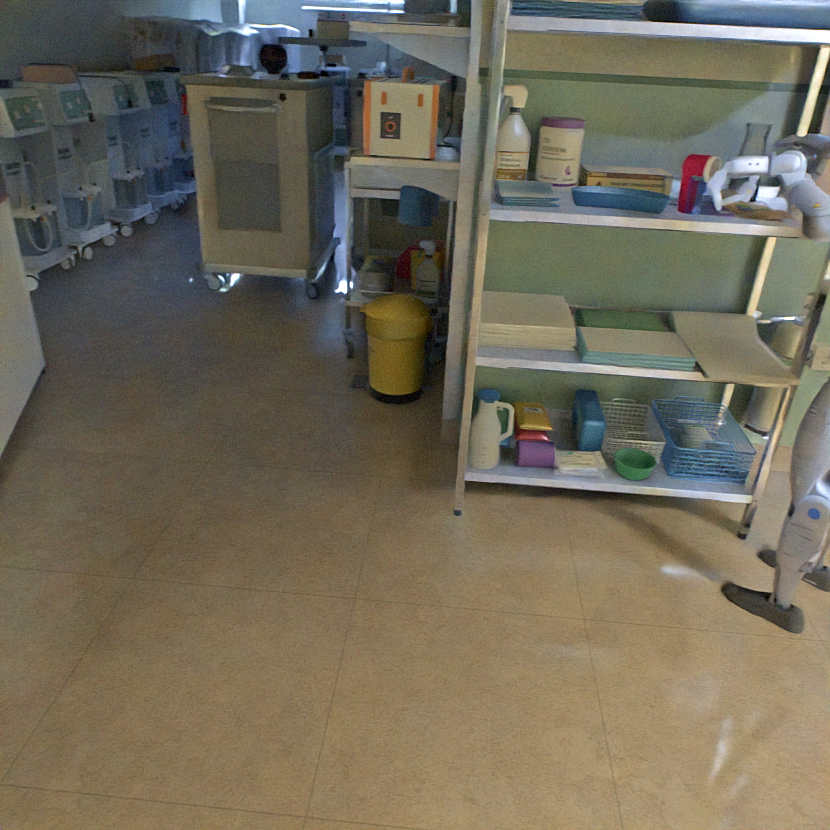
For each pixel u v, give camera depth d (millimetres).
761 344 2109
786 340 2171
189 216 5608
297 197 3713
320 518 2171
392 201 4121
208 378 3011
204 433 2598
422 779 1418
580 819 1359
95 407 2739
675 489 2108
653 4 1749
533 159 2124
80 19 5169
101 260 4455
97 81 4576
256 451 2503
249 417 2721
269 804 1358
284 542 2061
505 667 1683
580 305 2322
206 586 1884
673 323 2198
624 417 2458
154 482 2304
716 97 2007
